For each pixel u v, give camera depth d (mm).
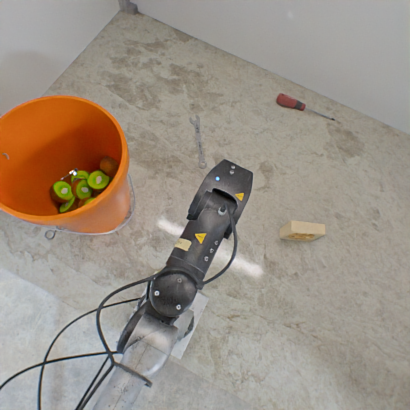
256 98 939
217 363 670
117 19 999
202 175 828
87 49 943
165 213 780
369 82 856
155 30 998
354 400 670
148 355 364
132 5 991
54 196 689
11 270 696
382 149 917
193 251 417
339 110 954
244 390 656
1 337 1339
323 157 887
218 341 686
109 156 706
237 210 451
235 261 754
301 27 808
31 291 1417
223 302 716
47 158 662
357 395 674
